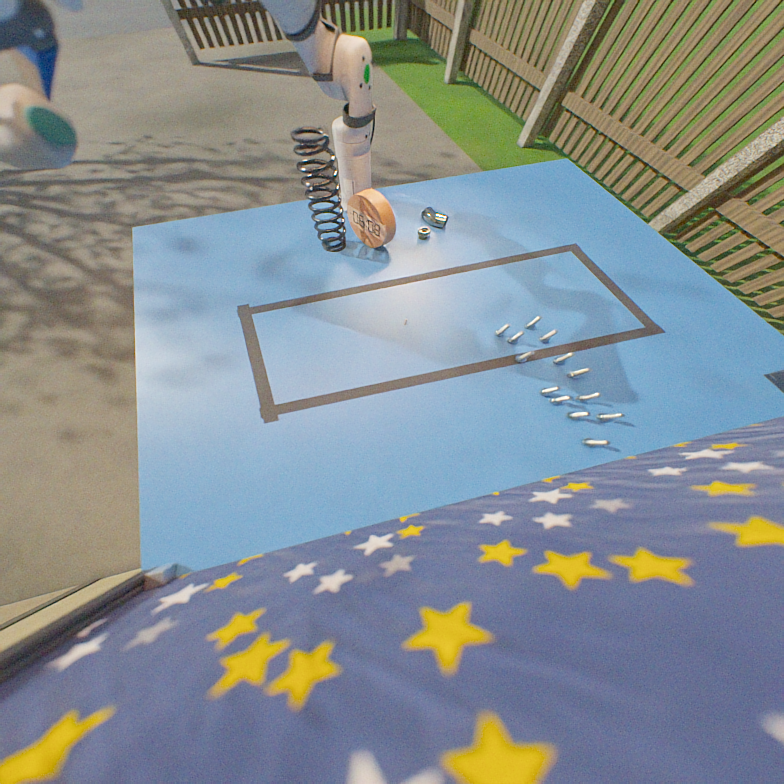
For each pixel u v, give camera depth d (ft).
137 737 0.518
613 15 4.853
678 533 0.752
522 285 2.134
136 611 1.078
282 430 1.678
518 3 6.200
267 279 2.195
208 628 0.834
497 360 1.860
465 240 2.351
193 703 0.566
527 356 1.745
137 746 0.499
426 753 0.384
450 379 1.806
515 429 1.661
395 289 2.134
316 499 1.513
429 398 1.752
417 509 1.486
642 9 4.510
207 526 1.465
